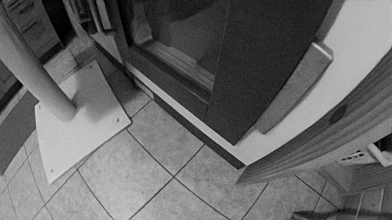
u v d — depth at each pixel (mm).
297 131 221
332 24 94
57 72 777
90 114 622
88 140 558
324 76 136
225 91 234
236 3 125
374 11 51
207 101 299
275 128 257
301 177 535
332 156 135
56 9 875
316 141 189
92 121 605
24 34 514
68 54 872
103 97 673
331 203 449
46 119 580
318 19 82
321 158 152
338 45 102
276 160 315
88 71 758
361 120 100
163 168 550
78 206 417
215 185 527
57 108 494
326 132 173
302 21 94
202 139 567
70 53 877
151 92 609
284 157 281
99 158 542
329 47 111
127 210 450
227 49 176
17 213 285
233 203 491
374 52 71
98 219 408
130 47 374
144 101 694
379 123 70
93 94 679
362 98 113
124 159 553
